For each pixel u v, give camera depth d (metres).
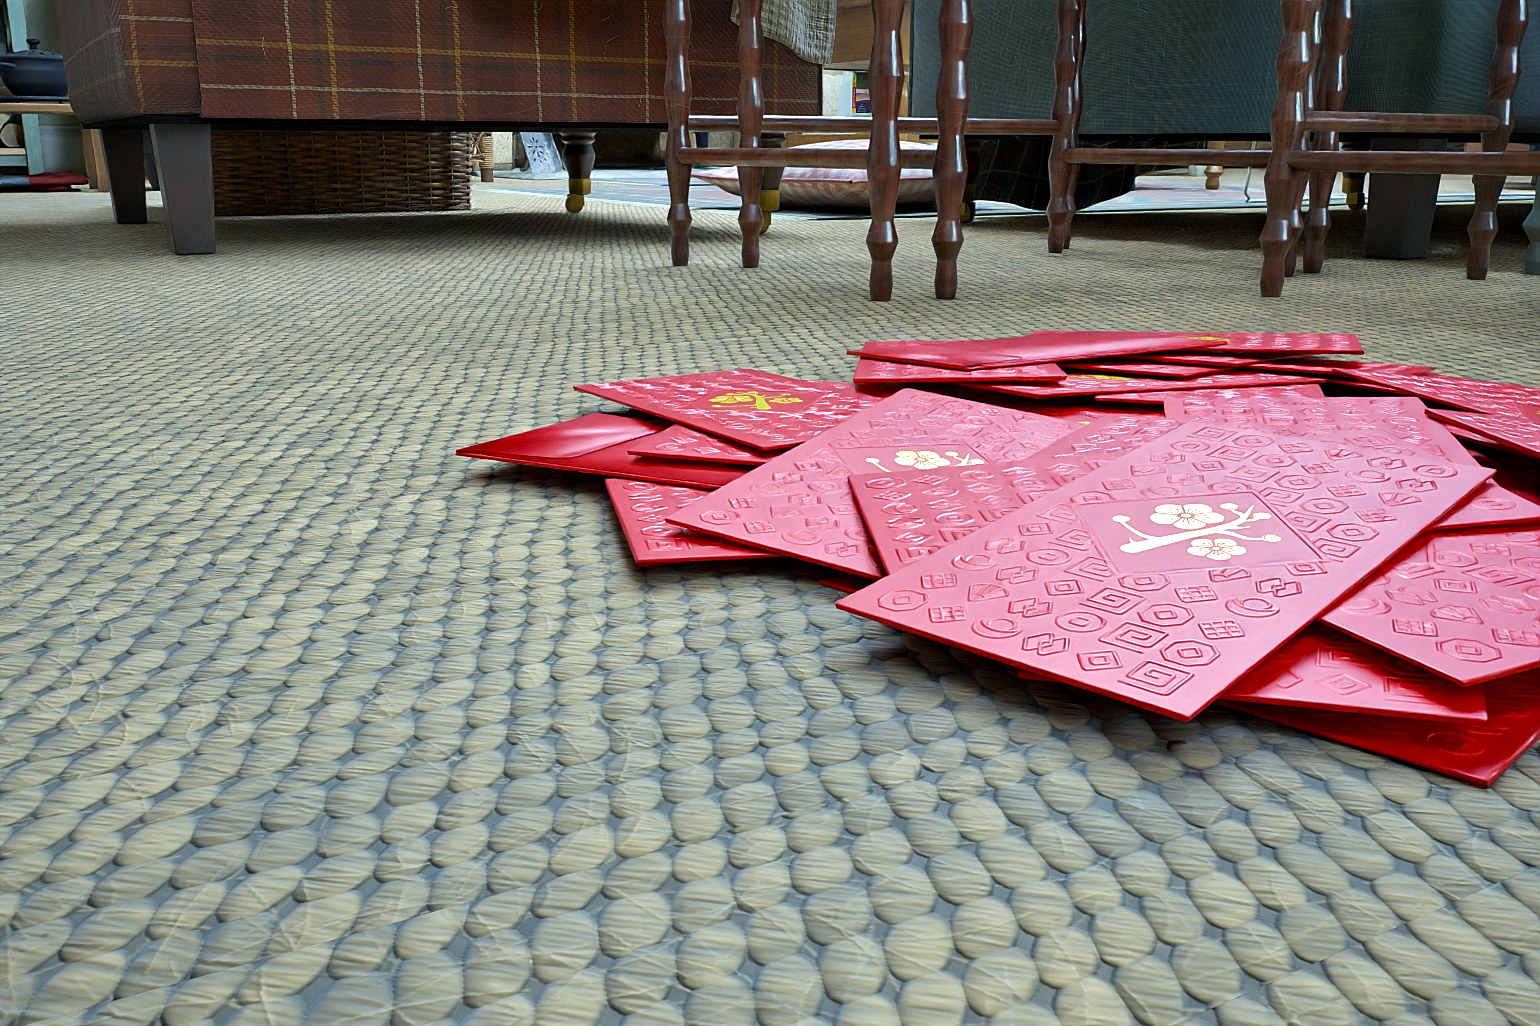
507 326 0.880
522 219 2.119
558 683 0.299
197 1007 0.186
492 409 0.606
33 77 3.124
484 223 2.009
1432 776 0.256
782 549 0.364
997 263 1.362
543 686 0.297
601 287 1.121
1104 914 0.210
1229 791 0.250
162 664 0.309
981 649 0.286
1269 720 0.281
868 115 5.917
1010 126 1.419
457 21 1.464
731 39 1.632
